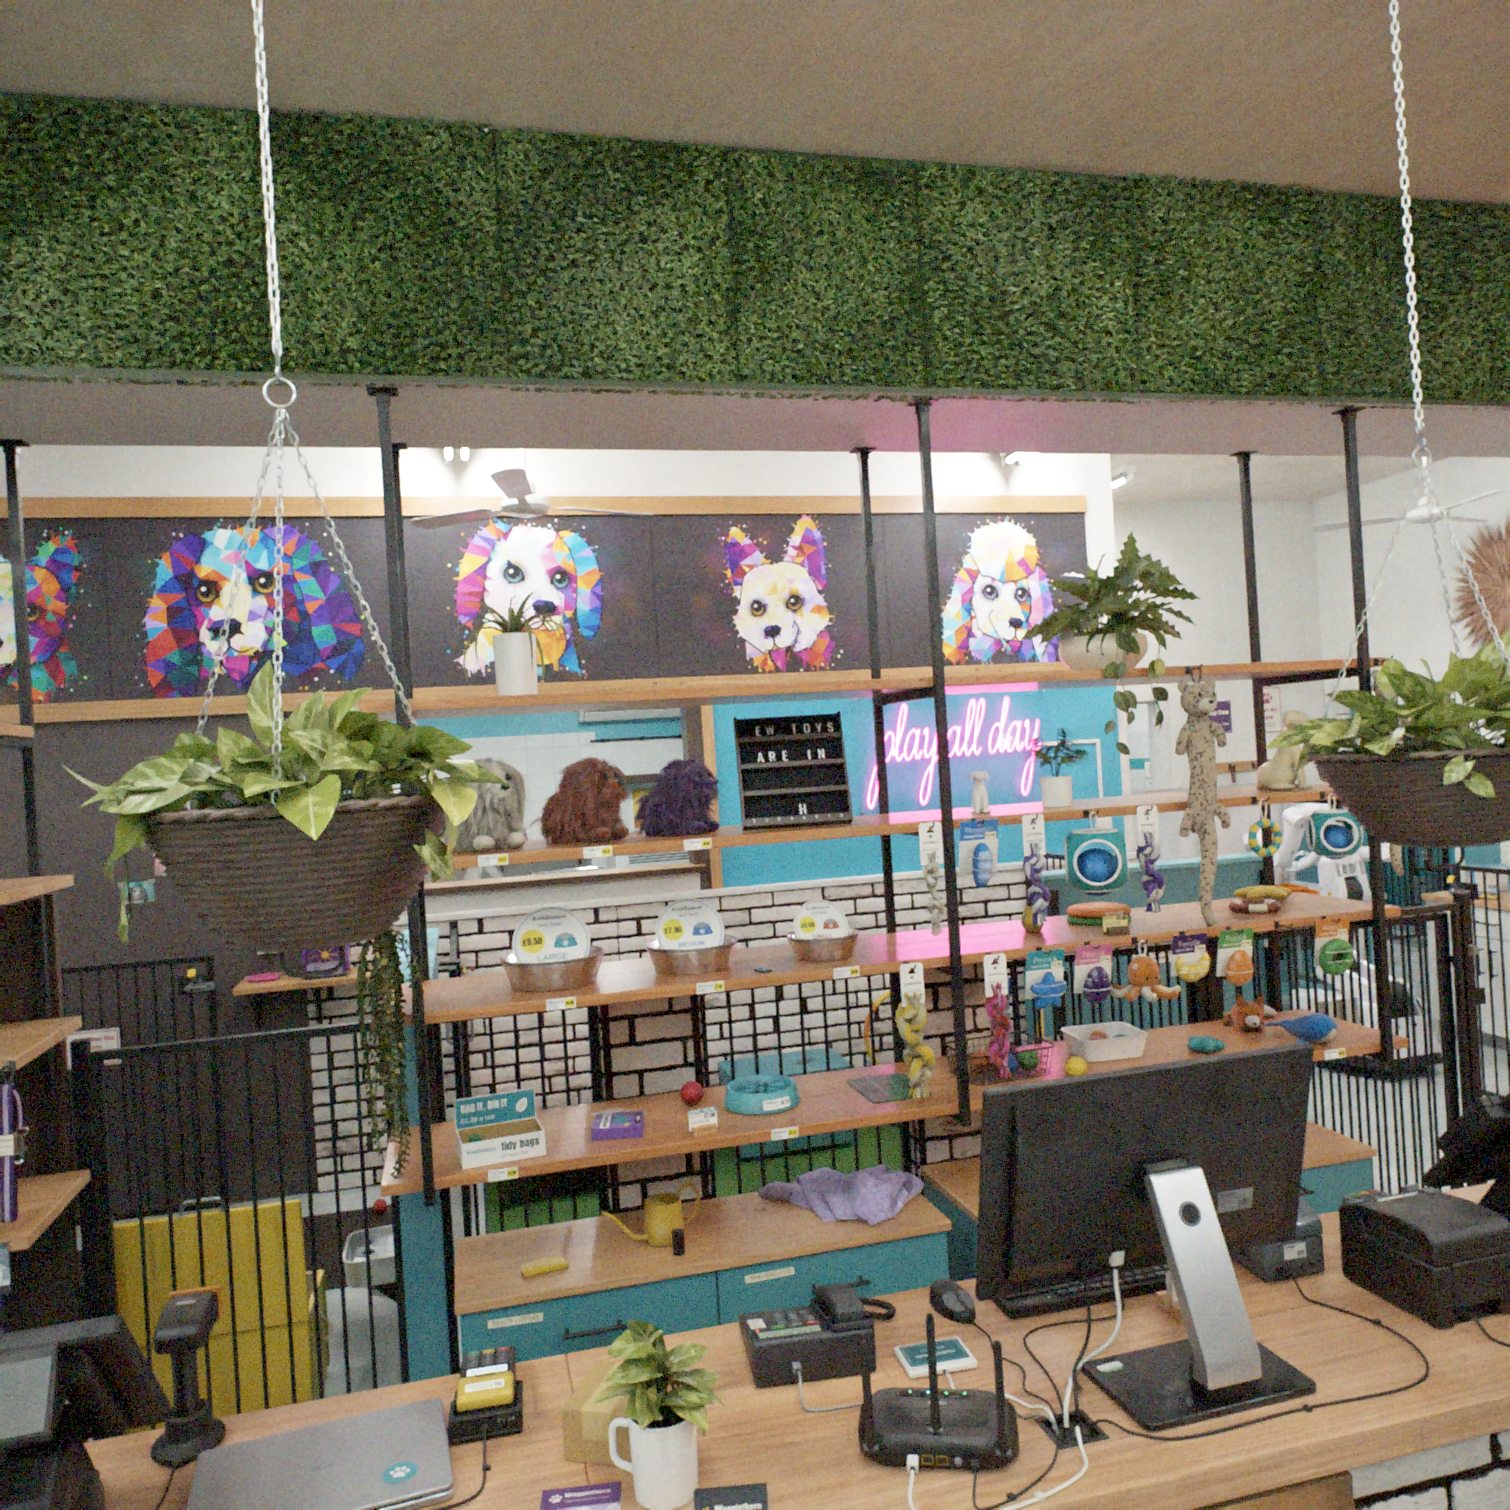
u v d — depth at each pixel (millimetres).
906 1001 2993
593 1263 2956
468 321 2743
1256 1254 1905
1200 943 3218
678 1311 2912
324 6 2294
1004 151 3016
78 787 5016
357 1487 1458
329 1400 1704
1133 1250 1693
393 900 1270
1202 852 3223
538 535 5519
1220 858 5153
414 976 2635
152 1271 3178
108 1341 1288
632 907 5576
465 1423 1571
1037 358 3094
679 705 3261
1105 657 3268
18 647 2928
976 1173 3417
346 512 5284
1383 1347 1678
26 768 2928
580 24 2397
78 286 2520
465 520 5005
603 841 2969
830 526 5885
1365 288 3357
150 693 5088
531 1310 2822
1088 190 3134
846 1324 1683
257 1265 3154
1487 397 3452
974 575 6079
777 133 2863
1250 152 3098
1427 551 7123
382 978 2619
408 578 5368
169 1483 1512
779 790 3103
